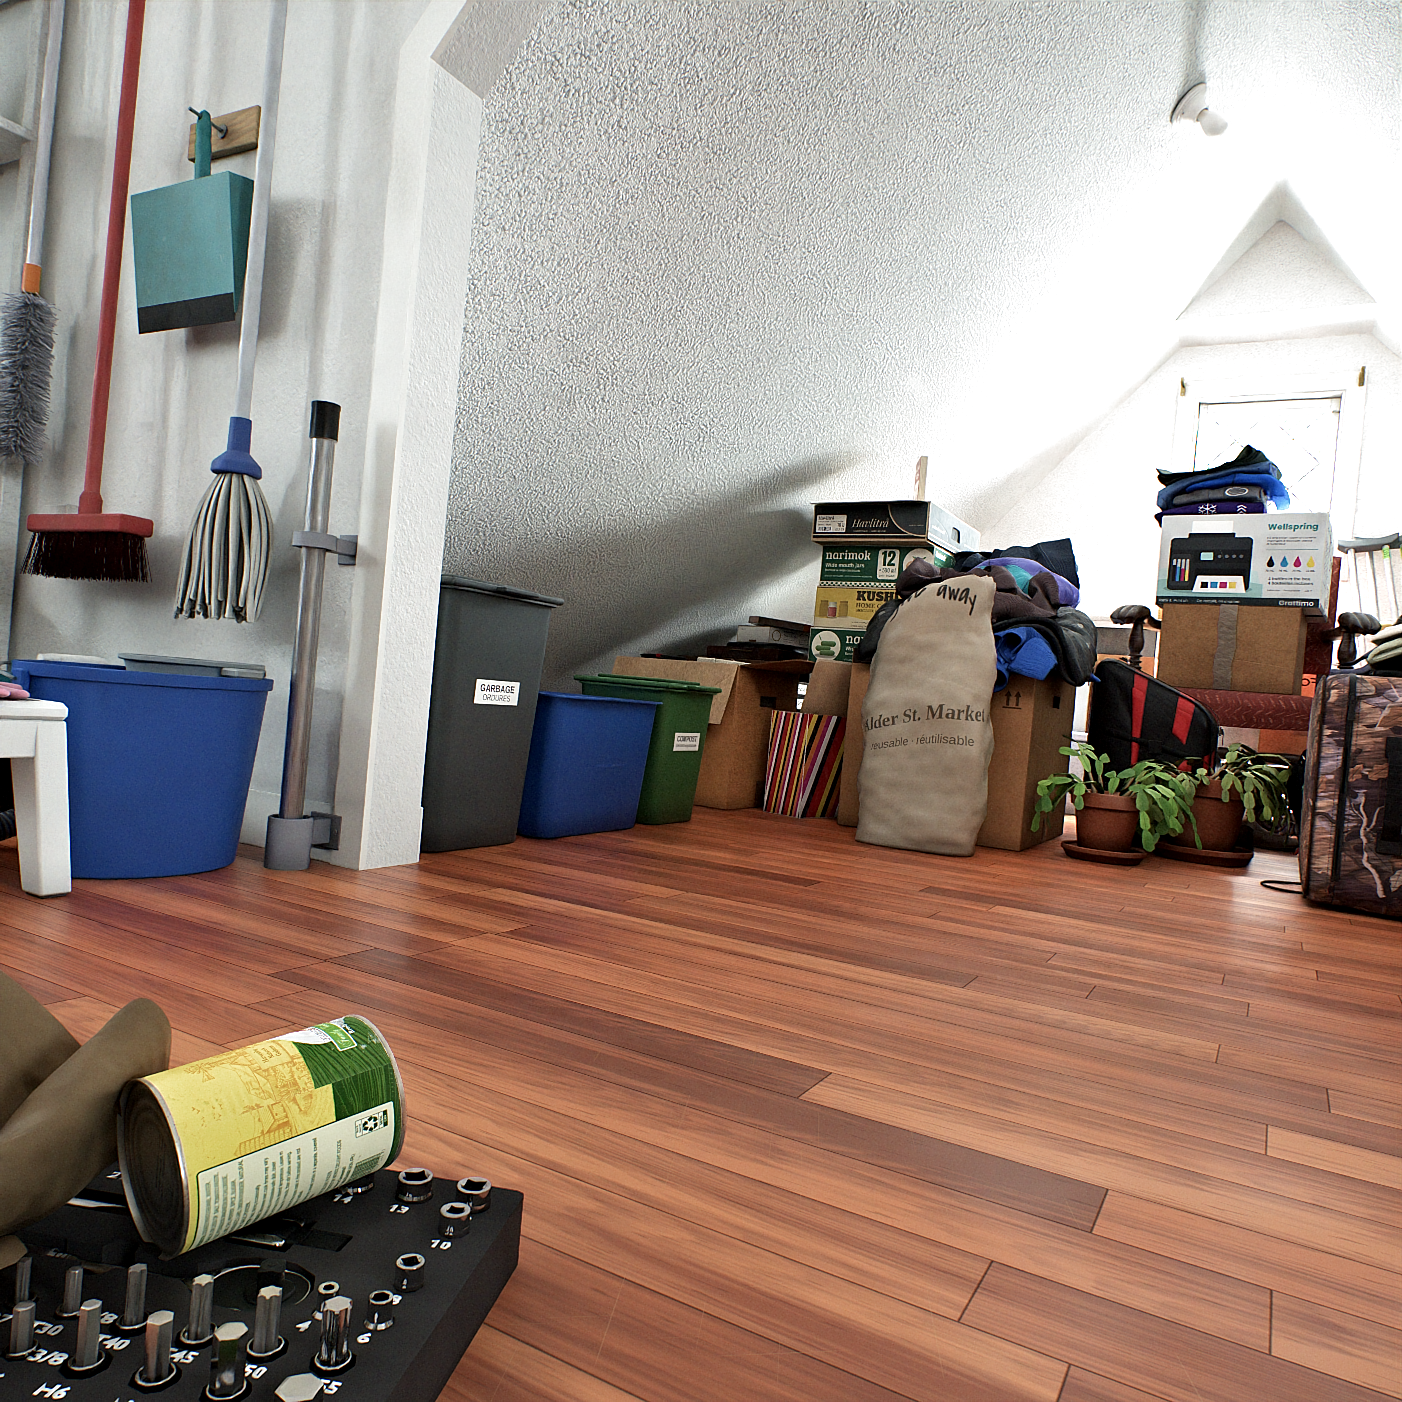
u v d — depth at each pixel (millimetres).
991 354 3226
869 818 2299
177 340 1756
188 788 1338
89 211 1893
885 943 1331
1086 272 3177
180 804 1333
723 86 1824
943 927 1465
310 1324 410
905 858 2122
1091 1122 789
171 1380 372
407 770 1559
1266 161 3316
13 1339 378
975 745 2200
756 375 2566
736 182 2021
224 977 949
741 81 1839
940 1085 838
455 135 1535
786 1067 847
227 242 1589
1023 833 2416
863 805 2316
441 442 1563
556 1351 462
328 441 1456
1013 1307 530
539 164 1725
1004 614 2494
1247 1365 498
